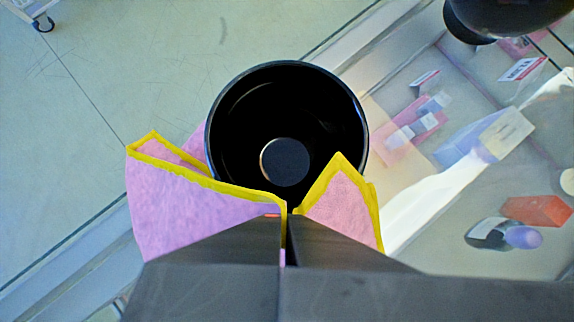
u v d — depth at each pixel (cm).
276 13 130.1
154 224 21.9
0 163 118.5
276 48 127.4
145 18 129.2
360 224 17.5
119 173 118.3
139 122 121.7
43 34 127.6
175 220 19.5
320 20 129.7
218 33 128.3
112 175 118.1
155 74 125.1
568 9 21.2
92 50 126.6
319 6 130.8
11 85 123.8
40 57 125.9
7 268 112.2
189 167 24.5
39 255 113.0
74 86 124.0
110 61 125.9
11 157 118.9
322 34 128.7
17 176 117.8
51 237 114.1
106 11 129.6
